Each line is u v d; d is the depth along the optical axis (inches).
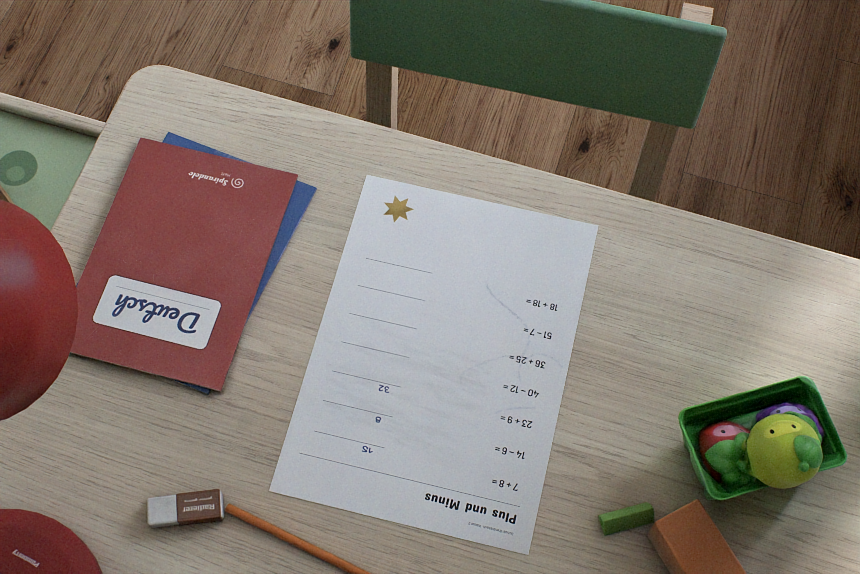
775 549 36.78
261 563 36.53
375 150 42.61
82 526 36.97
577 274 40.61
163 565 36.49
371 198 41.77
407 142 42.75
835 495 37.50
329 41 78.00
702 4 79.38
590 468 37.82
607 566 36.54
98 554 36.62
